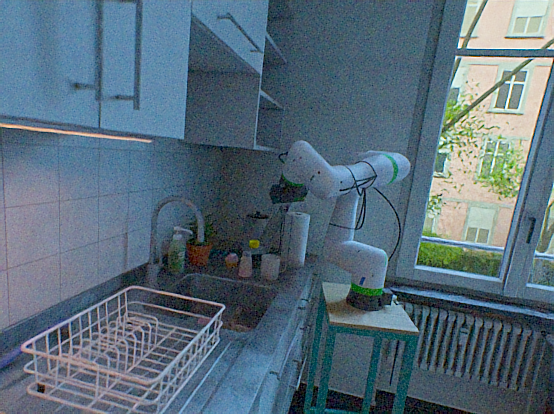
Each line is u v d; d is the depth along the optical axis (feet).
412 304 6.681
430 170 6.167
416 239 6.414
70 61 1.683
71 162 3.165
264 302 4.697
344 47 5.871
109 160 3.646
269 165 6.512
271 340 3.327
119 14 1.952
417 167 6.211
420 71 5.656
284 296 4.406
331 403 6.814
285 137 6.356
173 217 5.153
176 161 4.997
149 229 4.576
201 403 2.434
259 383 2.683
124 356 2.869
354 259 4.741
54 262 3.145
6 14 1.379
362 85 5.900
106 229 3.758
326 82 6.031
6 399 2.307
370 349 6.619
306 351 6.454
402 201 6.421
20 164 2.695
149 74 2.292
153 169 4.462
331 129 6.139
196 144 5.524
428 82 6.002
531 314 5.768
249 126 4.721
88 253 3.546
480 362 6.218
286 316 3.861
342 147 6.144
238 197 6.762
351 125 6.048
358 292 4.719
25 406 2.261
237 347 3.182
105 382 2.542
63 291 3.297
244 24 3.772
